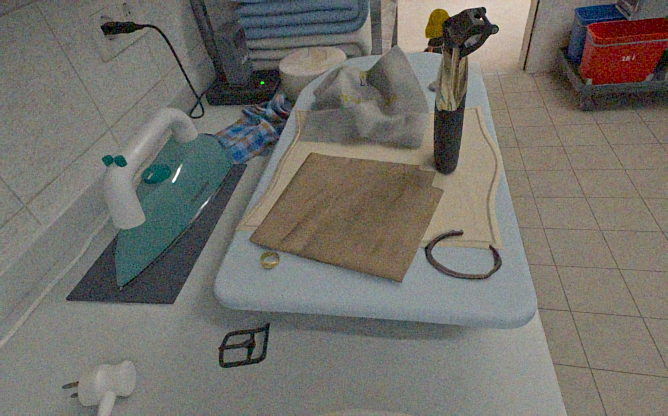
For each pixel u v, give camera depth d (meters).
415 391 0.416
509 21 3.489
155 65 0.861
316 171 0.550
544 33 2.619
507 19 3.526
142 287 0.557
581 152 2.107
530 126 2.333
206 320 0.510
